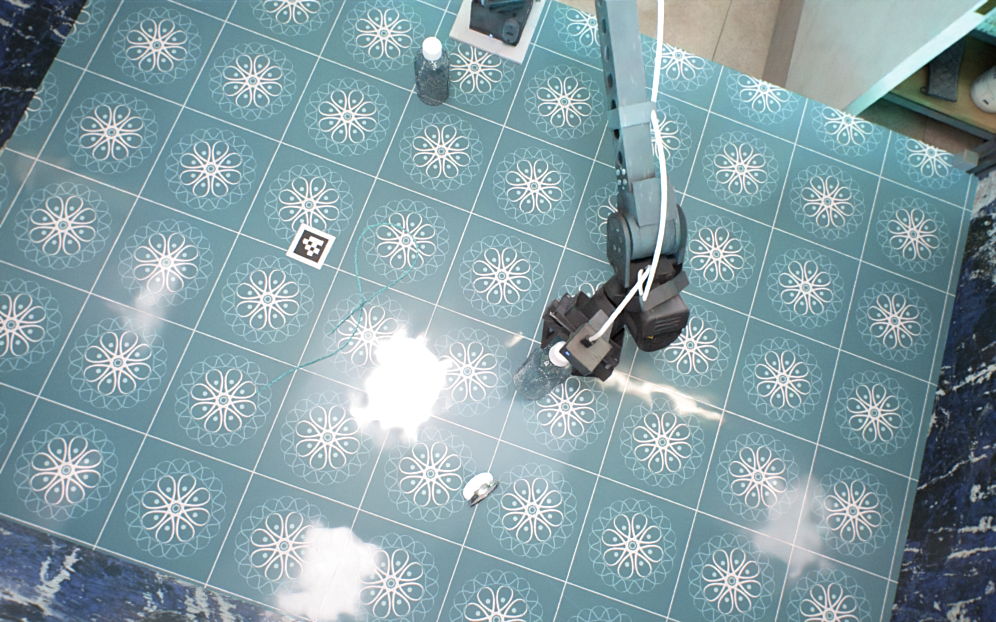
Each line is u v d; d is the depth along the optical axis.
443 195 1.040
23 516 0.897
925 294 1.090
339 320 0.987
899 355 1.065
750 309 1.055
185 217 0.993
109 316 0.956
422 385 0.981
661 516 0.980
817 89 1.582
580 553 0.959
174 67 1.035
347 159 1.035
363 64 1.067
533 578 0.946
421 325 0.998
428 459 0.962
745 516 0.992
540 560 0.951
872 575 0.994
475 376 0.992
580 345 0.643
